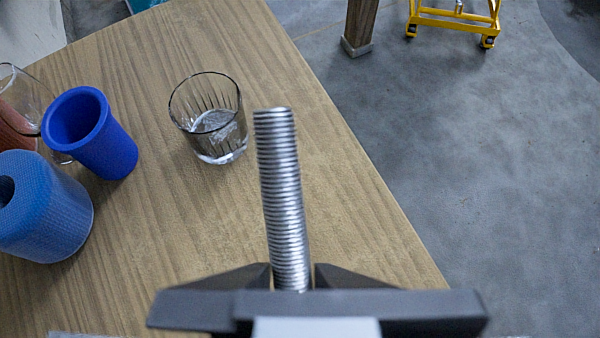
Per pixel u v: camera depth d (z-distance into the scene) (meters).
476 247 1.304
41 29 1.232
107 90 0.515
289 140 0.145
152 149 0.476
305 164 0.467
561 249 1.295
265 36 0.549
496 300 1.230
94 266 0.416
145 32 0.558
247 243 0.428
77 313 0.394
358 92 1.562
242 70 0.524
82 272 0.413
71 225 0.385
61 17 1.561
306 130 0.485
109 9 1.788
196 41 0.547
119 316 0.395
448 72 1.607
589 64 1.645
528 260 1.282
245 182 0.458
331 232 0.433
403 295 0.073
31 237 0.337
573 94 1.571
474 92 1.566
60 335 0.066
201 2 0.581
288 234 0.152
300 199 0.153
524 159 1.440
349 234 0.432
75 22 1.761
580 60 1.654
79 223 0.401
